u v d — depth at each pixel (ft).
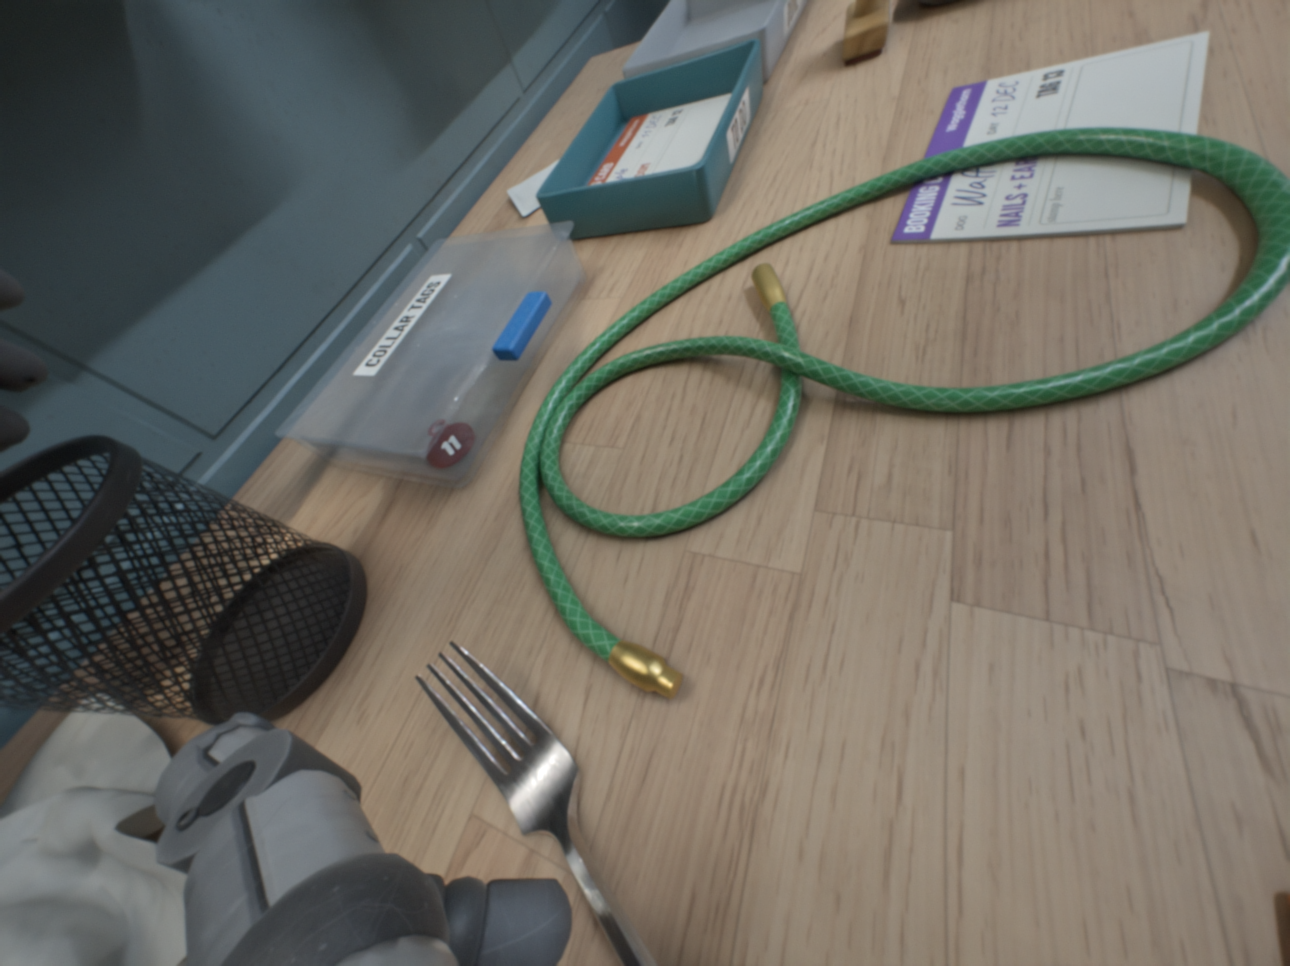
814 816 0.418
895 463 0.568
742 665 0.502
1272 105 0.679
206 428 0.955
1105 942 0.342
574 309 0.962
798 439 0.629
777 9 1.193
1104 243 0.644
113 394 0.850
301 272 1.066
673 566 0.588
